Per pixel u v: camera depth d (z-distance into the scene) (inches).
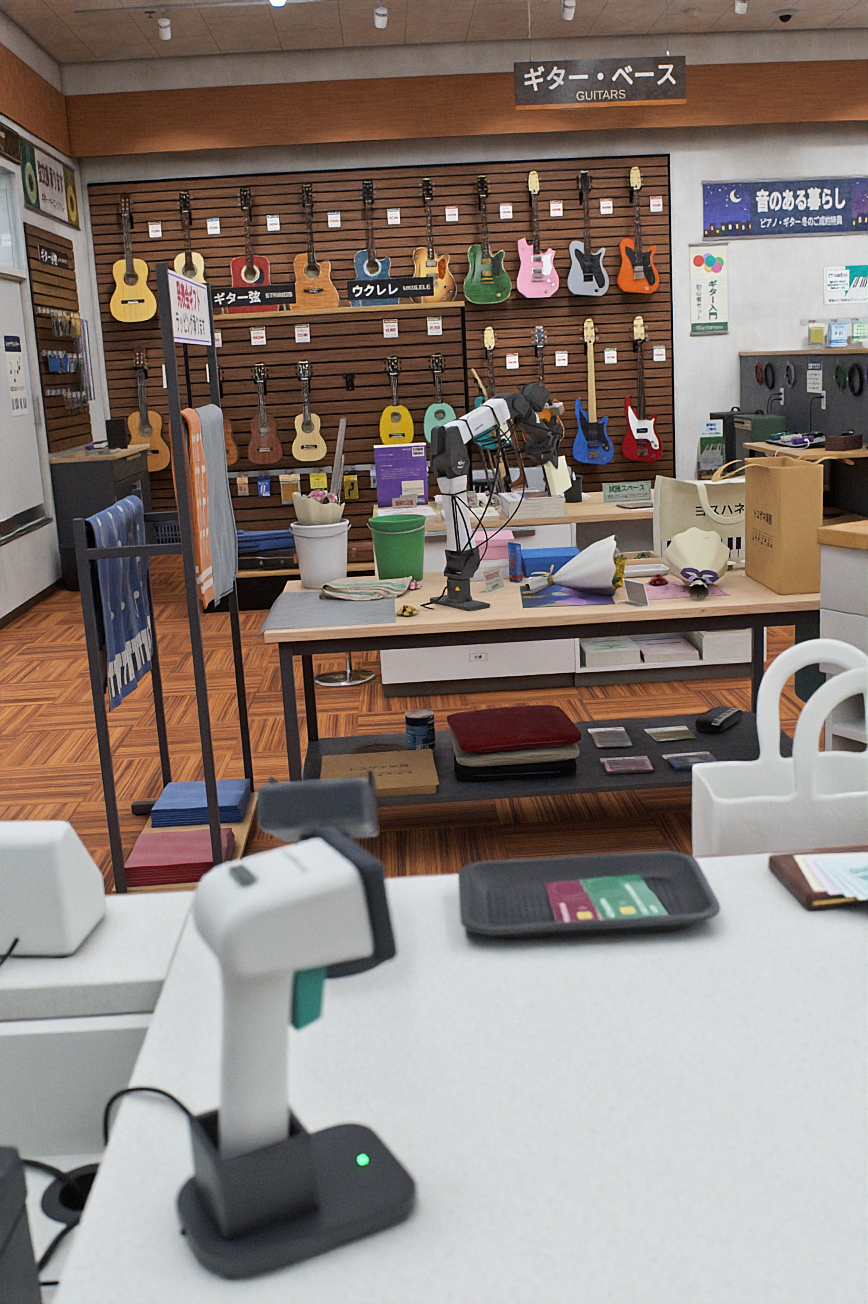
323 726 193.77
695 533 134.70
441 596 132.24
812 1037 33.42
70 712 209.85
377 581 143.07
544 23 353.20
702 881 41.81
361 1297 24.86
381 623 125.76
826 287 402.74
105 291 393.48
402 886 44.72
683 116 376.39
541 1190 27.86
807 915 40.63
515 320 400.58
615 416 408.94
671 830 144.26
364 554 292.76
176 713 205.72
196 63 367.82
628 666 206.81
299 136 373.31
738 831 47.40
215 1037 35.13
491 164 390.35
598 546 132.98
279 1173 26.04
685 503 148.25
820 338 400.85
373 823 38.18
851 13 355.63
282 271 394.40
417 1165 28.99
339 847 26.48
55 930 40.03
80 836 152.37
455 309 289.30
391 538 145.69
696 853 51.22
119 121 370.25
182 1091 32.52
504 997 36.52
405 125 373.85
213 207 389.59
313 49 368.32
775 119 377.58
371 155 388.67
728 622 127.41
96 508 337.24
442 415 291.31
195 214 389.57
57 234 354.94
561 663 206.24
